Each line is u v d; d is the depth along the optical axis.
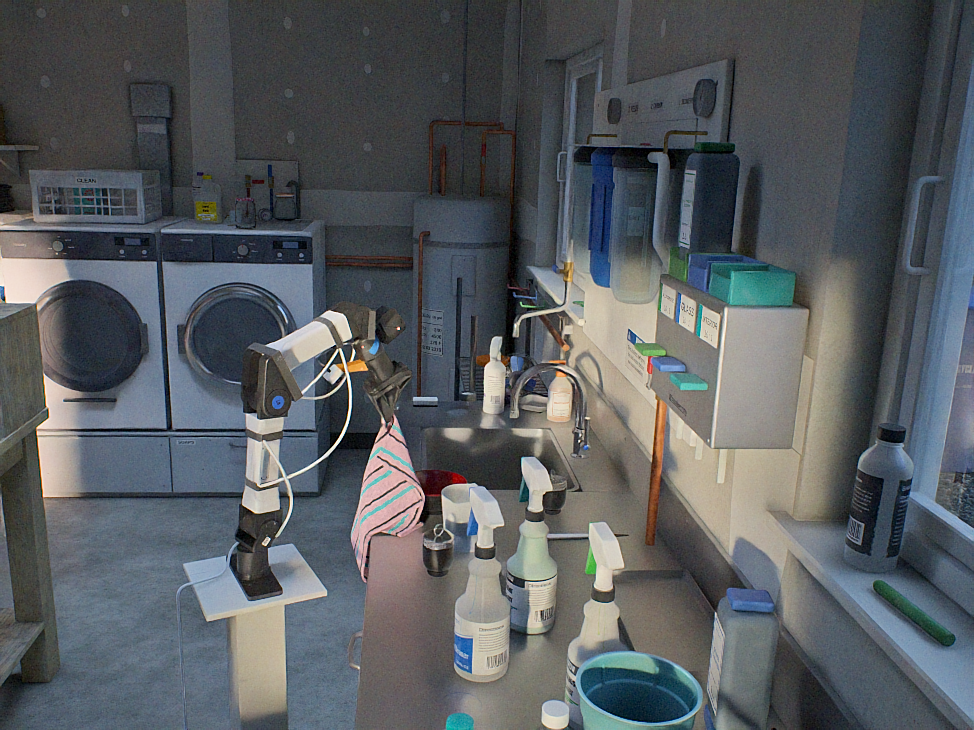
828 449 1.308
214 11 4.484
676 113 1.885
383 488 1.954
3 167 4.593
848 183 1.210
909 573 1.175
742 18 1.567
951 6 1.122
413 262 4.582
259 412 1.712
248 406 1.748
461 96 4.683
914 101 1.189
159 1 4.453
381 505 1.953
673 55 1.969
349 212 4.789
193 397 4.235
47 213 4.258
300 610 3.355
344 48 4.577
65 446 4.236
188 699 2.805
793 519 1.337
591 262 2.102
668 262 1.757
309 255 4.102
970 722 0.871
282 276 4.123
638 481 2.168
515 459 2.718
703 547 1.697
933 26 1.158
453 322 4.450
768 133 1.450
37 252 4.003
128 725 2.673
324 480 4.640
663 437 1.867
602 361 2.645
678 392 1.486
